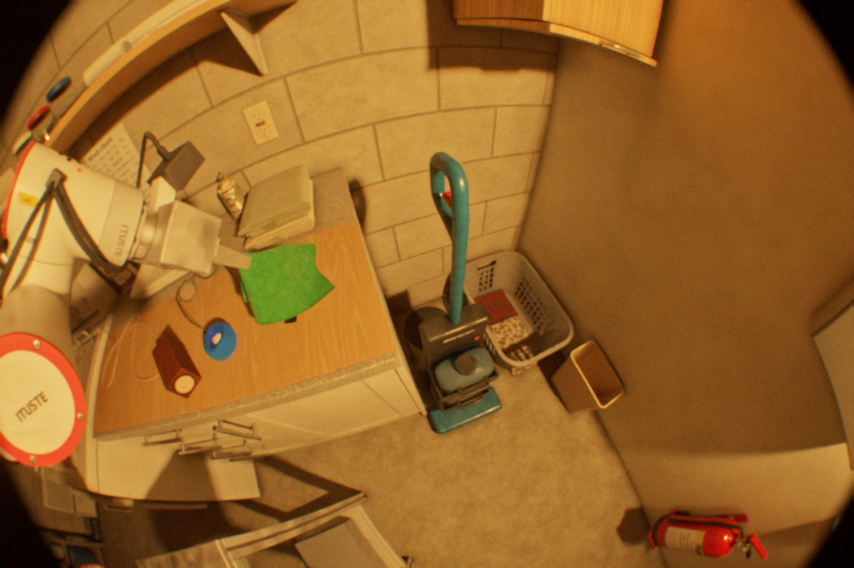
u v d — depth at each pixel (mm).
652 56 327
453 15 432
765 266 266
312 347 374
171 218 151
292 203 475
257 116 473
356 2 348
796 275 186
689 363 533
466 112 700
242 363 355
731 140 258
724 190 326
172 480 431
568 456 967
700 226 423
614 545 654
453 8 415
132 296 405
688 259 486
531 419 1091
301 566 663
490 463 989
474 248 1265
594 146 665
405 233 1022
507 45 540
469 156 840
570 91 637
